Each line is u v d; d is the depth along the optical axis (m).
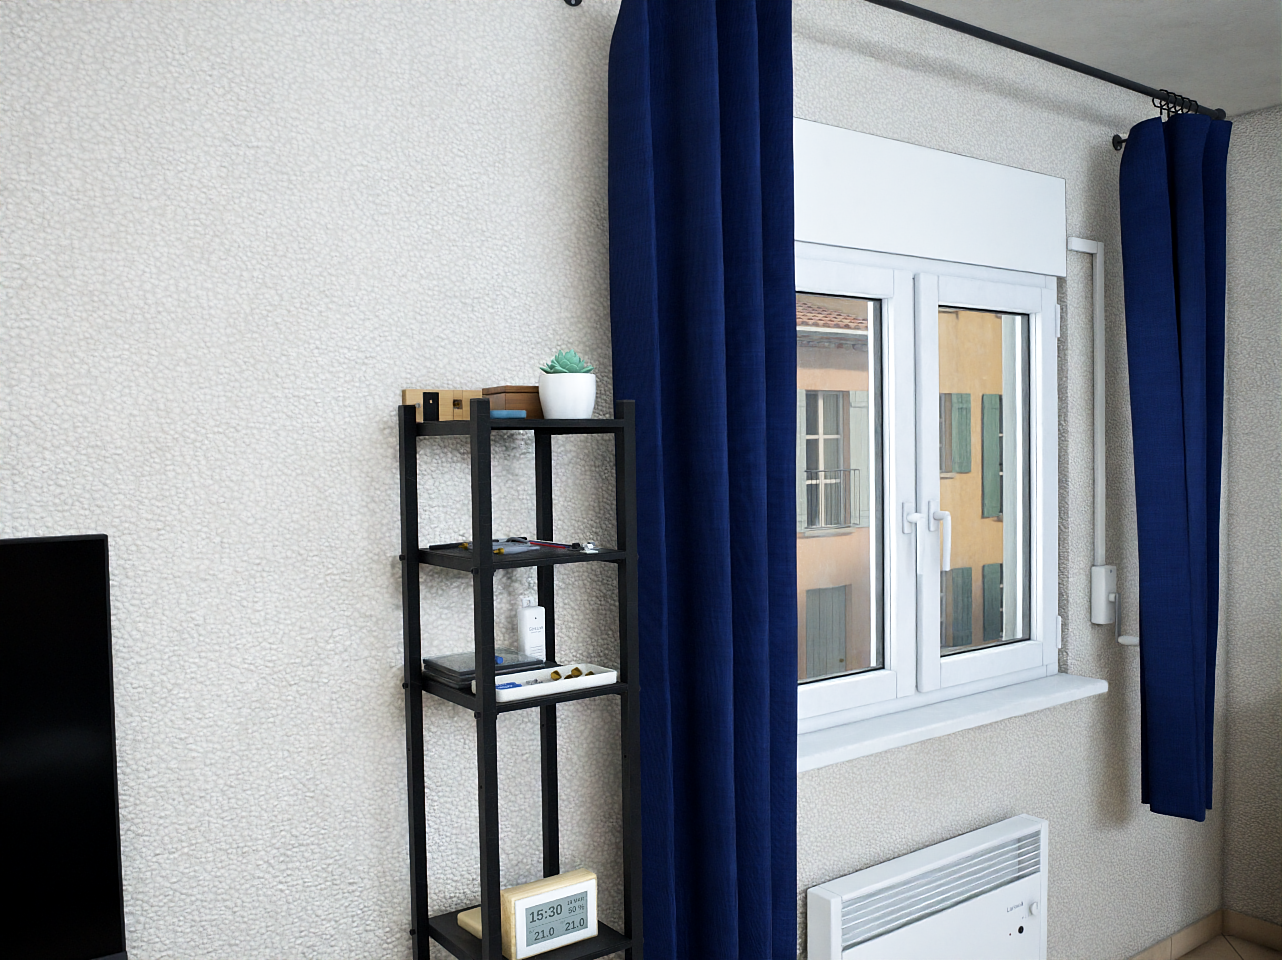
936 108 2.504
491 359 1.853
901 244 2.443
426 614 1.792
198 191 1.571
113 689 1.410
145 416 1.536
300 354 1.663
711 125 1.682
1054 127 2.772
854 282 2.338
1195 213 2.562
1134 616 3.025
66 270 1.472
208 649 1.591
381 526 1.744
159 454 1.548
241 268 1.609
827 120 2.302
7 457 1.435
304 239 1.663
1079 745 2.881
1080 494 2.860
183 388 1.565
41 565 1.355
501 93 1.854
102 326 1.501
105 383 1.504
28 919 1.349
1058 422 2.847
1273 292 3.196
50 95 1.455
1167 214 2.625
